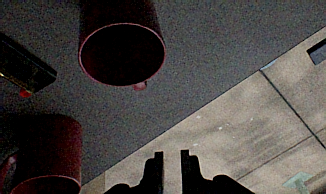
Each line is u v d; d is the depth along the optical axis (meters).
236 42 0.458
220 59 0.471
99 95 0.448
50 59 0.386
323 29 1.411
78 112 0.458
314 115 1.882
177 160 1.766
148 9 0.312
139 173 1.740
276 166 2.185
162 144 1.625
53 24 0.357
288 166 2.242
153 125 0.527
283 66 1.498
